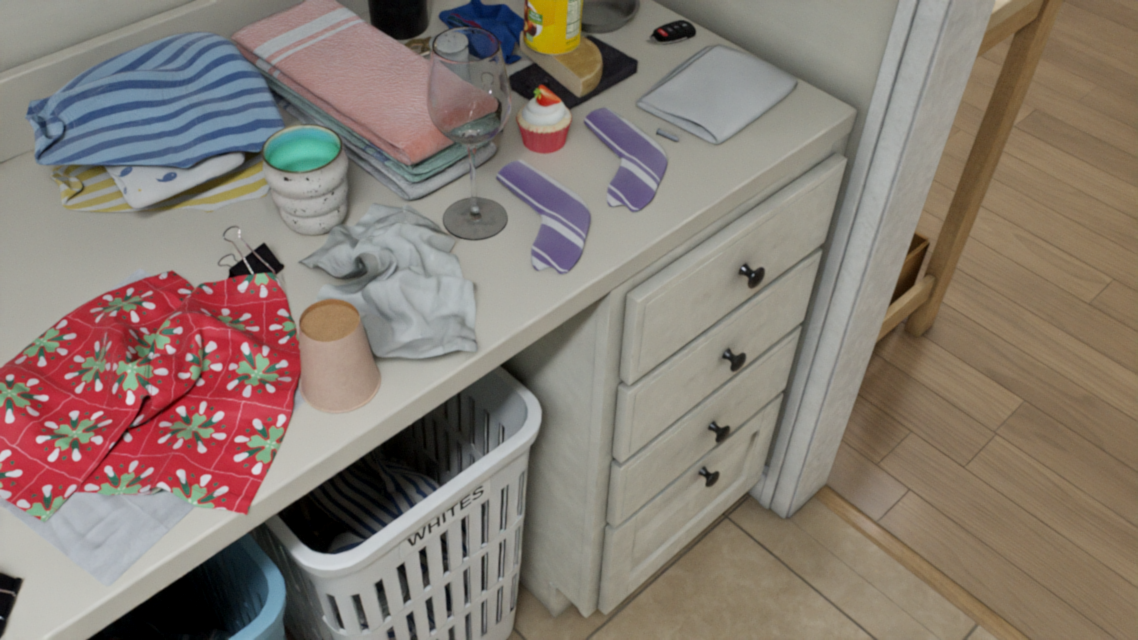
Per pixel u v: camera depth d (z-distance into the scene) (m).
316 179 1.104
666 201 1.237
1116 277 2.511
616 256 1.168
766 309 1.490
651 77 1.418
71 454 0.948
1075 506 2.050
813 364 1.717
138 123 1.178
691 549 1.960
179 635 1.661
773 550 1.963
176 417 0.990
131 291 1.105
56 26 1.230
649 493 1.567
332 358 0.960
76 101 1.176
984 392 2.248
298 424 0.993
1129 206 2.699
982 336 2.363
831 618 1.870
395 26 1.448
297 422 0.995
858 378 1.815
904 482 2.079
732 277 1.346
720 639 1.836
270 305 1.097
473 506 1.412
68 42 1.250
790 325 1.596
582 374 1.337
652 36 1.490
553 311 1.114
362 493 1.737
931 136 1.411
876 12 1.304
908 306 2.197
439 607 1.528
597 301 1.222
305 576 1.351
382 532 1.276
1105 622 1.878
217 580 1.543
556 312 1.119
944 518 2.023
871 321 1.684
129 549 0.894
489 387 1.494
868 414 2.197
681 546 1.826
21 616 0.850
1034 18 1.771
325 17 1.339
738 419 1.665
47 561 0.885
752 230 1.313
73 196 1.209
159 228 1.180
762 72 1.384
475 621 1.661
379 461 1.745
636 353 1.273
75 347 1.049
